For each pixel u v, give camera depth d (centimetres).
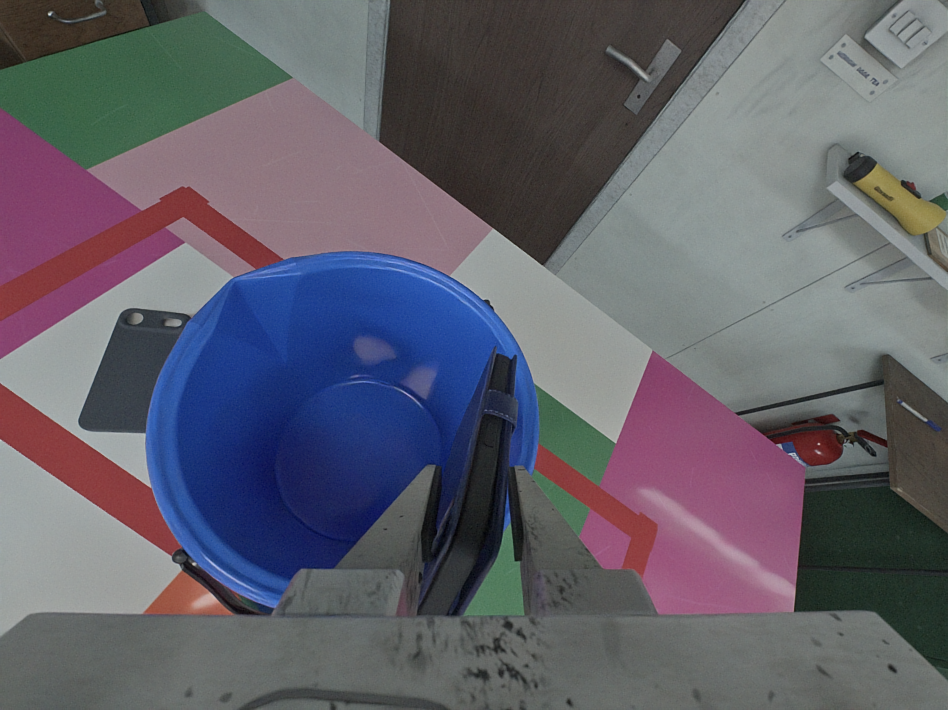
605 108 95.0
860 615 5.4
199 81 64.0
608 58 87.1
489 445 13.7
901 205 68.0
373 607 6.4
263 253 56.3
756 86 76.9
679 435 70.8
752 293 109.9
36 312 43.9
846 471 142.6
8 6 91.8
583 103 96.7
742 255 103.4
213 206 56.4
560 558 8.1
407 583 8.0
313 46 121.5
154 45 63.7
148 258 50.5
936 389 103.3
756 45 72.5
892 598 111.5
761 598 63.4
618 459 64.1
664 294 125.3
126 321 46.0
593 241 123.9
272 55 132.3
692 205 100.3
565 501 57.9
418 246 66.6
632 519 60.7
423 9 98.8
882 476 127.6
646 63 84.3
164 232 52.5
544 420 62.0
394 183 70.2
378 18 104.8
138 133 56.7
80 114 54.7
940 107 66.5
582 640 5.0
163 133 58.1
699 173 93.9
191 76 63.9
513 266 72.5
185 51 65.4
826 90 72.2
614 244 120.8
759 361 126.0
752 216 95.0
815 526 143.5
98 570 37.6
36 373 41.8
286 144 65.2
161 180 55.2
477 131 117.1
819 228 89.7
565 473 59.7
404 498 10.5
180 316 48.1
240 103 65.2
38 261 45.9
